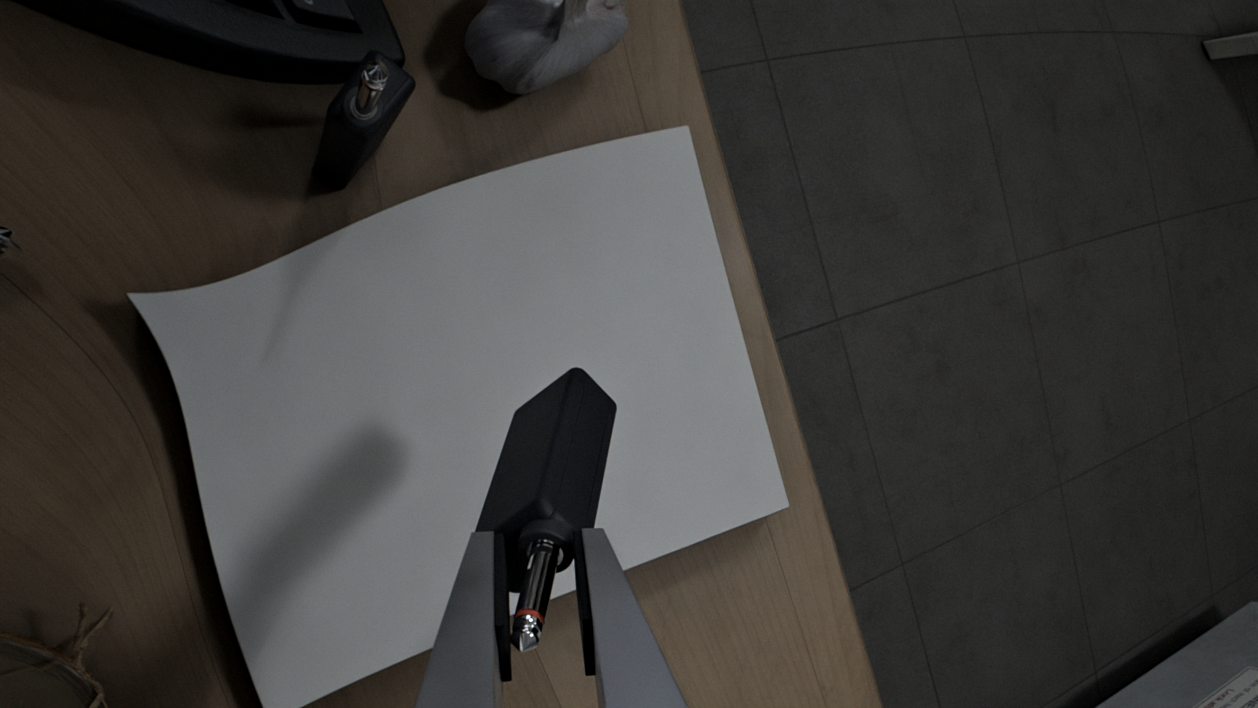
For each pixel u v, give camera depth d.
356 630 0.316
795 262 1.209
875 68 1.215
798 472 0.431
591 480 0.242
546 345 0.337
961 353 1.394
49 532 0.256
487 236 0.315
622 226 0.344
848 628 0.463
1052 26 1.372
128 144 0.254
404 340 0.306
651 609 0.401
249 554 0.288
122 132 0.254
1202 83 1.594
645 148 0.341
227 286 0.257
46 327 0.250
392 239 0.293
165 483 0.273
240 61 0.256
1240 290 1.748
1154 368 1.646
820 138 1.193
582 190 0.331
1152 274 1.600
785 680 0.447
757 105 1.131
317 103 0.275
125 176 0.254
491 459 0.333
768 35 1.113
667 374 0.366
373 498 0.312
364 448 0.306
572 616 0.382
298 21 0.258
